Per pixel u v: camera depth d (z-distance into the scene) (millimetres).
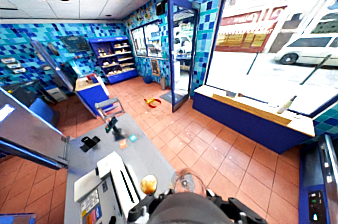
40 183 1300
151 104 2783
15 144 442
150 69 3893
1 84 2594
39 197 1168
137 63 4591
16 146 452
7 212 1063
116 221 363
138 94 3381
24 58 2659
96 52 3704
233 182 1162
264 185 1106
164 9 2052
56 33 2837
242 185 1129
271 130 1316
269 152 1414
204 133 1814
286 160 1301
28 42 2580
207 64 1963
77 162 680
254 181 1148
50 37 2797
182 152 1545
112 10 2633
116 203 405
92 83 2189
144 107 2686
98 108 1512
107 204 410
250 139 1623
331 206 680
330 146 971
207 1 1433
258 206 971
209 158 1430
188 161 1422
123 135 859
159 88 3655
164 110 2501
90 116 2539
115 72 4314
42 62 2920
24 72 2730
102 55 3881
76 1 1898
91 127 2184
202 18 1602
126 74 4645
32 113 652
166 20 2176
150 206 123
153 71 3760
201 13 1576
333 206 670
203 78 2186
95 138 846
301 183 1027
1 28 2226
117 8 2531
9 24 2271
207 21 1568
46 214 1036
